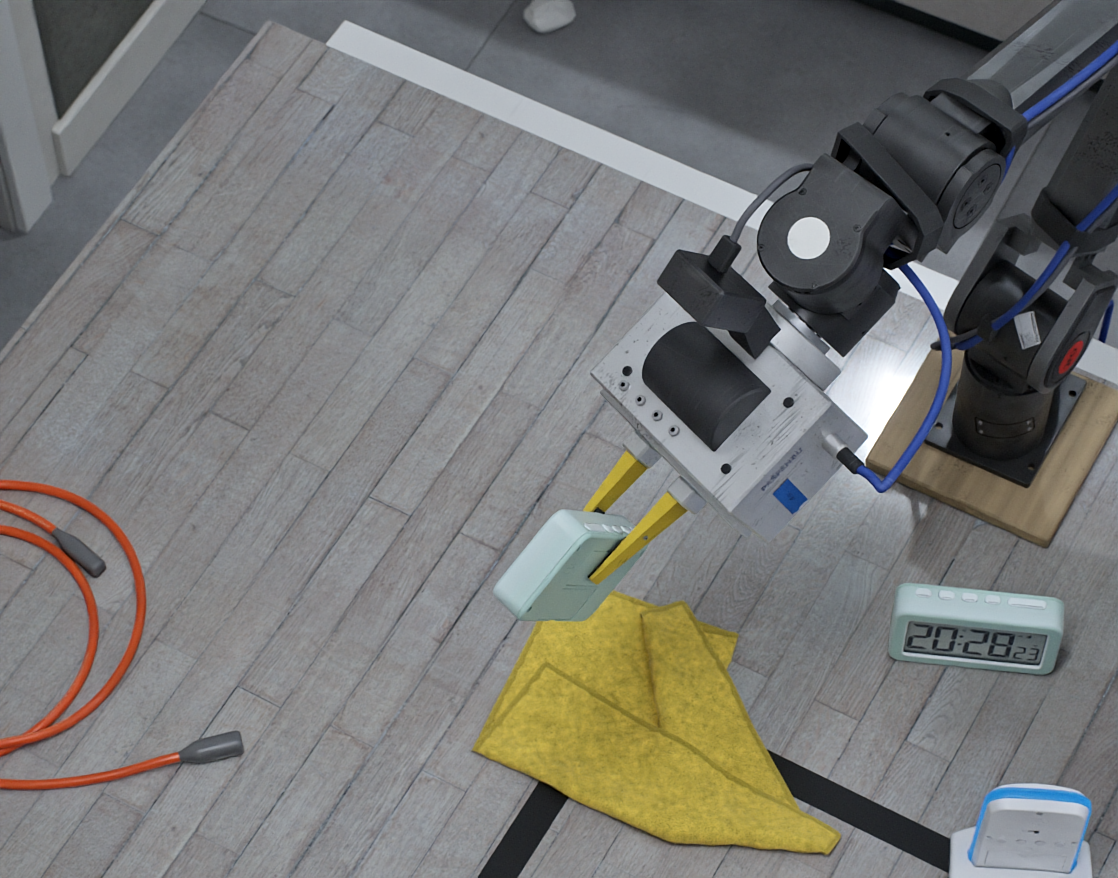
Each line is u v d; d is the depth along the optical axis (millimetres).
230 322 2215
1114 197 1953
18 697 2046
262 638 2070
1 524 2121
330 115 2321
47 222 3290
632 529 1786
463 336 2207
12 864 1978
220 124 2317
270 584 2093
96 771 2015
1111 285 2014
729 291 1647
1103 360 2196
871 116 1725
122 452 2153
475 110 2323
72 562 2096
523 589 1715
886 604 2082
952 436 2137
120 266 2244
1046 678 2050
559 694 2040
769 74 3400
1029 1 3222
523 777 2011
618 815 1985
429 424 2165
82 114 3290
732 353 1726
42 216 3295
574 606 1778
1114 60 1763
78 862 1978
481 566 2100
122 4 3295
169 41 3414
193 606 2084
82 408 2174
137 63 3362
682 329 1729
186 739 2027
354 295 2228
